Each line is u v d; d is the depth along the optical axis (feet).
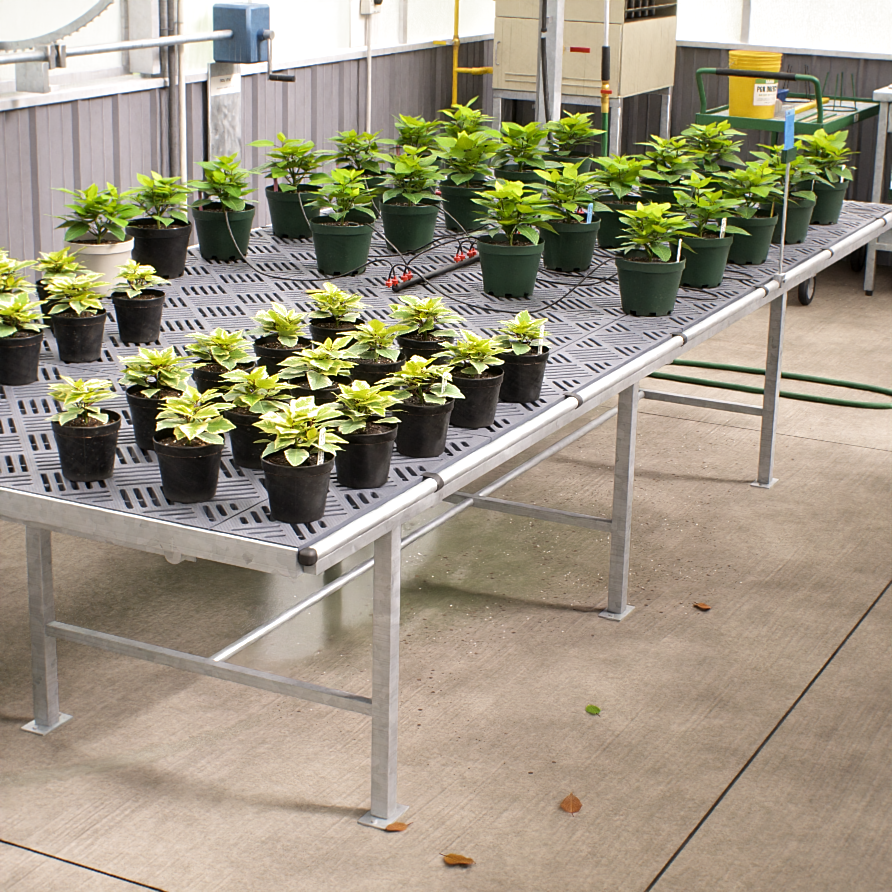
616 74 27.037
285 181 25.188
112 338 13.042
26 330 11.928
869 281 26.834
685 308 14.319
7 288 12.474
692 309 14.316
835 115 26.469
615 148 27.413
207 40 22.420
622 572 14.797
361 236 15.077
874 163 28.875
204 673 11.958
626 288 14.004
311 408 9.339
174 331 13.210
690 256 14.932
